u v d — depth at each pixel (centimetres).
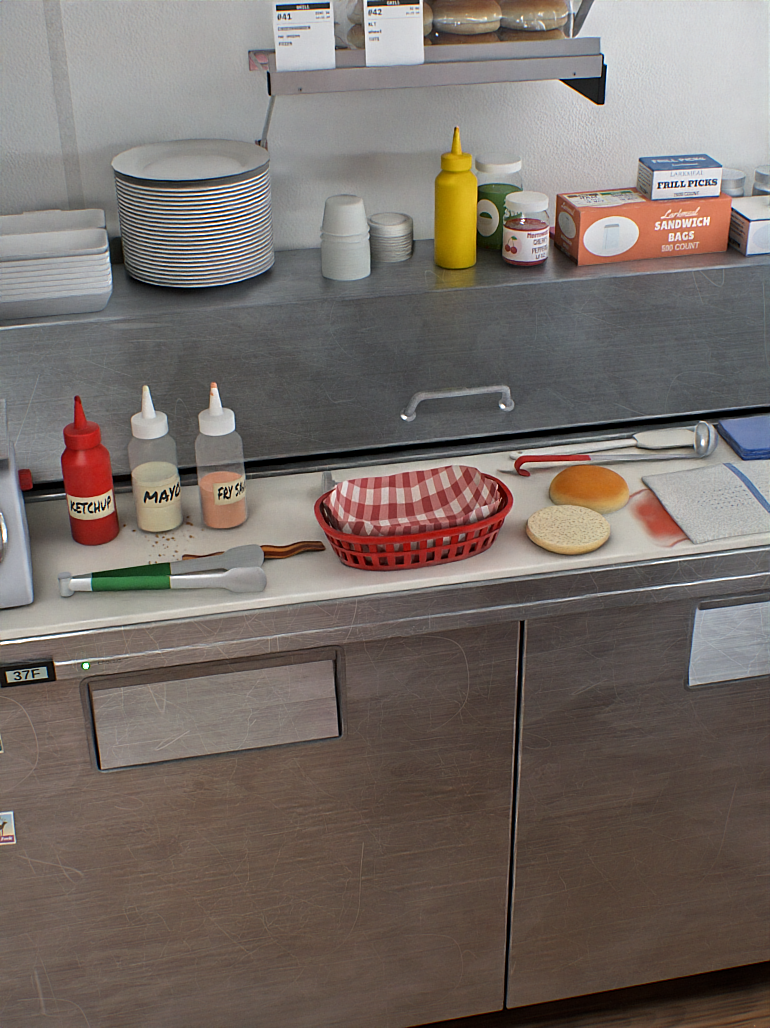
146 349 186.5
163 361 185.7
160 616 151.8
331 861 177.4
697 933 199.6
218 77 203.6
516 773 177.1
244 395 183.9
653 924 196.6
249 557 158.8
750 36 217.5
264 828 172.2
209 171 195.0
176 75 202.2
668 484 175.1
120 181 191.9
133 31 197.9
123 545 164.4
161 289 198.5
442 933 188.3
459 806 177.3
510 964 194.4
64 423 178.9
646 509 170.3
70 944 175.0
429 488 168.1
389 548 155.7
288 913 180.3
